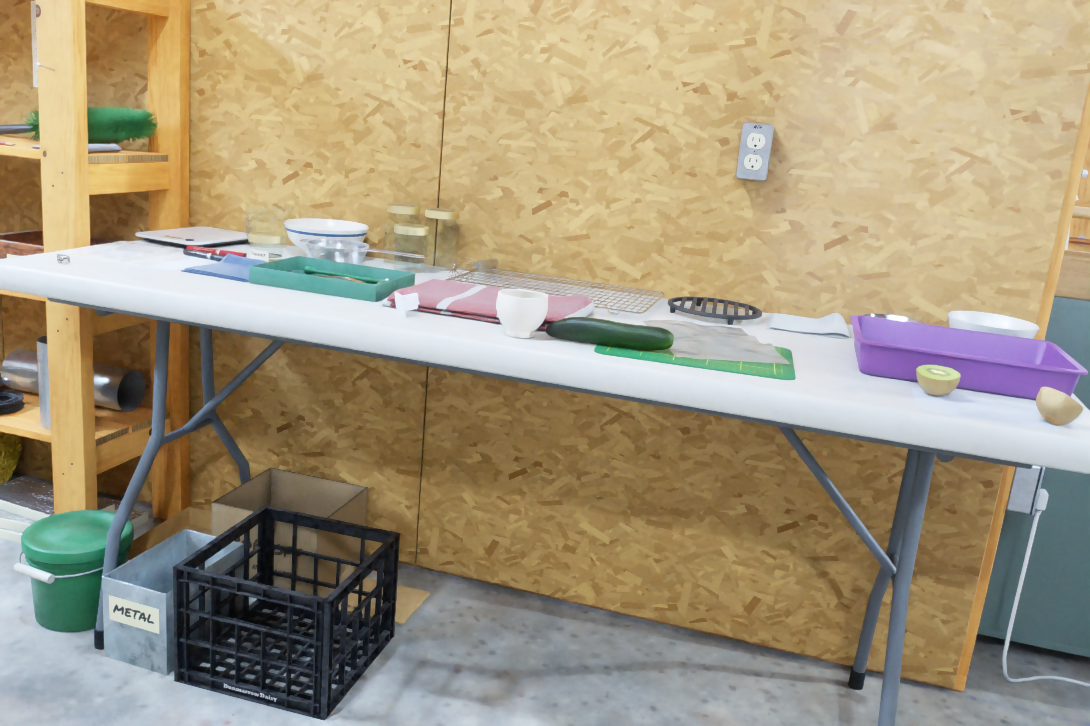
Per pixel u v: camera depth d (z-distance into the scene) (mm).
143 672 1762
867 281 1824
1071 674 2059
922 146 1745
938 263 1780
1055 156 1685
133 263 1765
